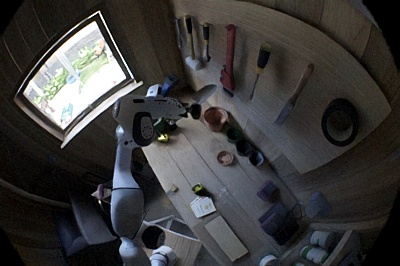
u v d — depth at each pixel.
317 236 0.373
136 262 0.295
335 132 0.218
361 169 0.163
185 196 0.742
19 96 0.300
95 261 0.990
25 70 0.243
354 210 0.174
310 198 0.437
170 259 0.590
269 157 0.713
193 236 1.274
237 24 0.342
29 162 0.577
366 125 0.120
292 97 0.313
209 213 0.674
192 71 0.884
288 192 0.643
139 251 0.328
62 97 3.565
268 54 0.300
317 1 0.090
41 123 0.535
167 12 0.614
